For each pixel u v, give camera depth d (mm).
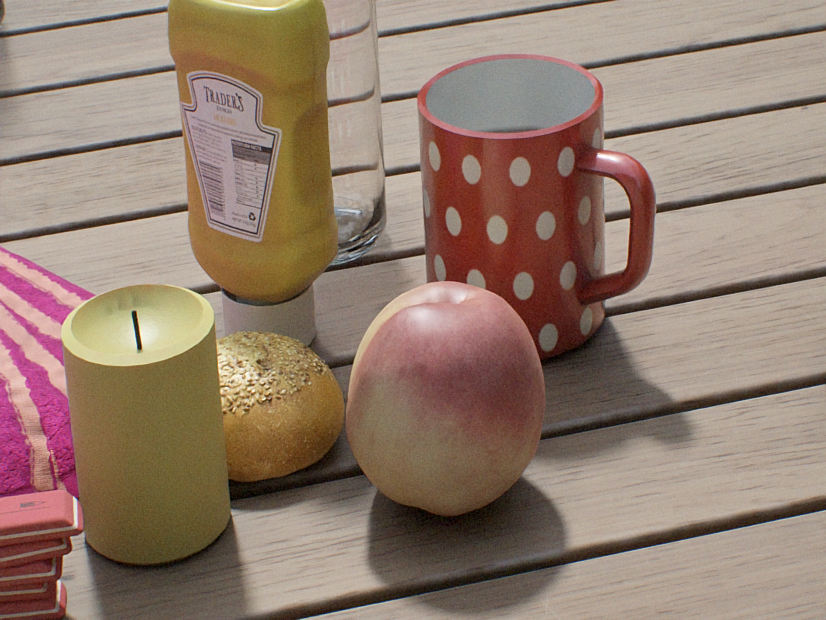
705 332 1056
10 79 1338
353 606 906
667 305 1088
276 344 990
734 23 1348
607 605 889
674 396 1012
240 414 962
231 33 994
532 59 1063
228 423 962
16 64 1355
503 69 1067
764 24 1344
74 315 921
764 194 1167
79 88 1322
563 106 1064
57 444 971
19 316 1049
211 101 1018
